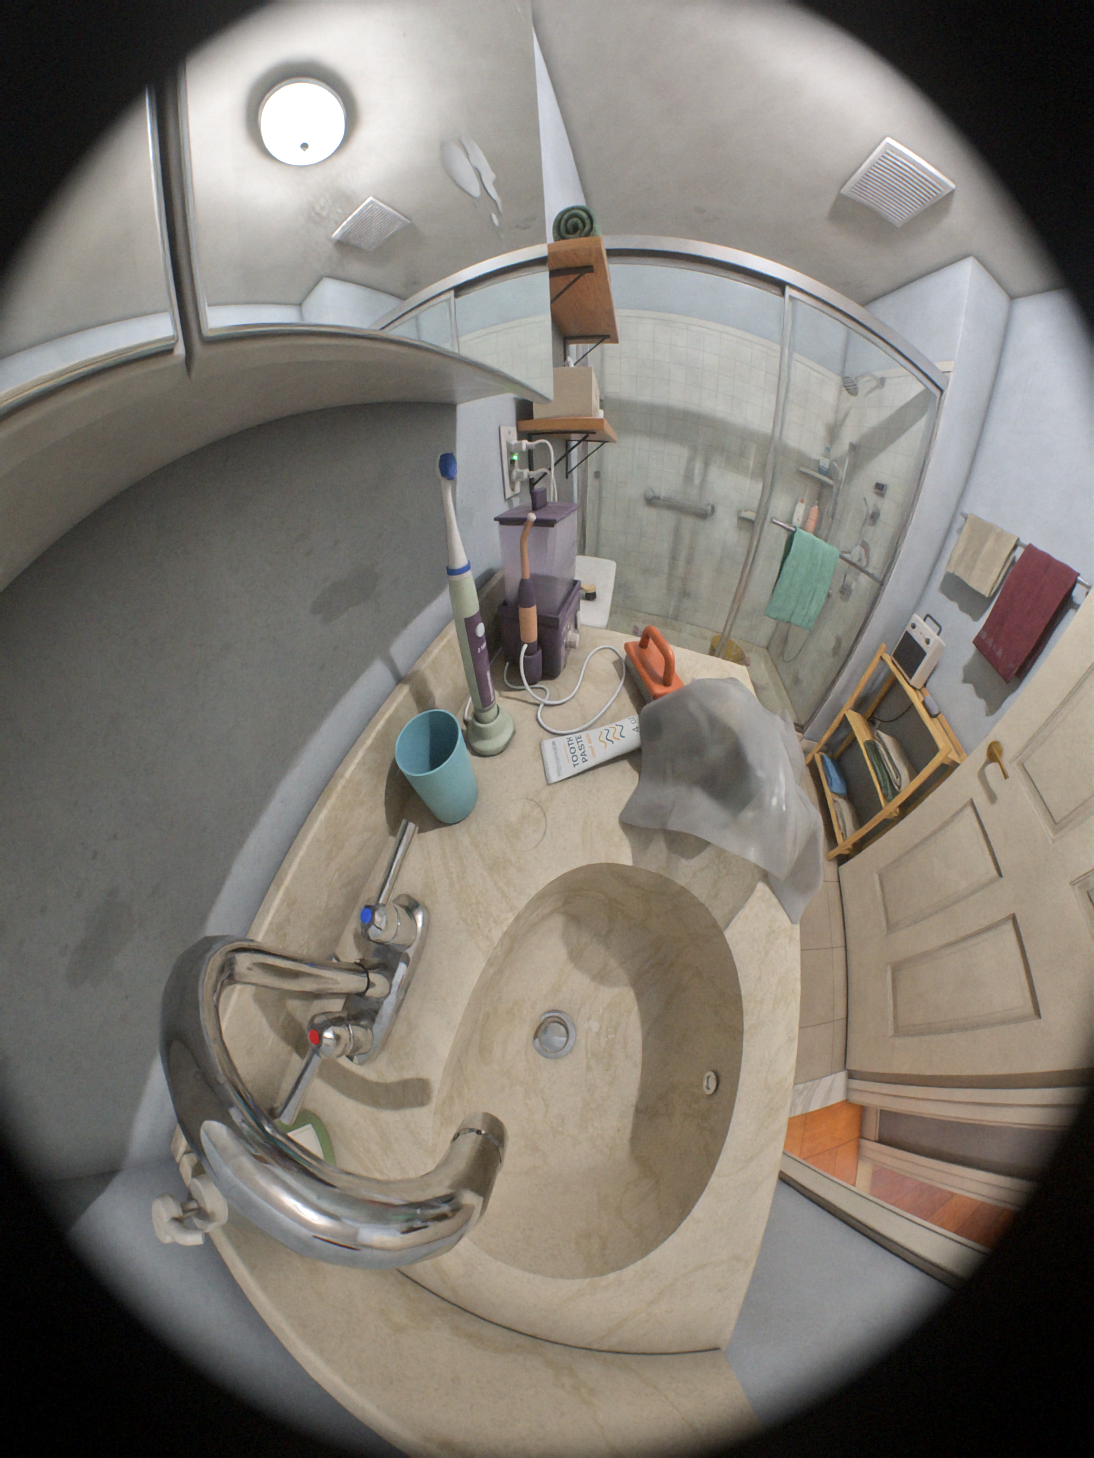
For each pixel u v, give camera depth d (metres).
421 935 0.194
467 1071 0.166
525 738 0.345
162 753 0.057
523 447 0.367
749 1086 0.079
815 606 0.735
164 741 0.059
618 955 0.285
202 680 0.083
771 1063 0.083
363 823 0.224
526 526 0.264
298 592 0.143
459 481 0.294
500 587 0.439
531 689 0.402
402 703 0.263
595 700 0.380
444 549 0.304
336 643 0.189
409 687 0.270
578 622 0.440
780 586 0.783
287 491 0.110
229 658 0.100
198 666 0.079
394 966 0.169
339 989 0.109
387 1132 0.078
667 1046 0.189
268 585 0.118
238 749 0.112
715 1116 0.080
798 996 0.111
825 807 0.939
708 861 0.225
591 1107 0.161
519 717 0.368
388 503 0.203
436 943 0.199
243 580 0.099
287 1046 0.096
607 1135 0.130
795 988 0.118
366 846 0.229
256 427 0.069
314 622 0.163
